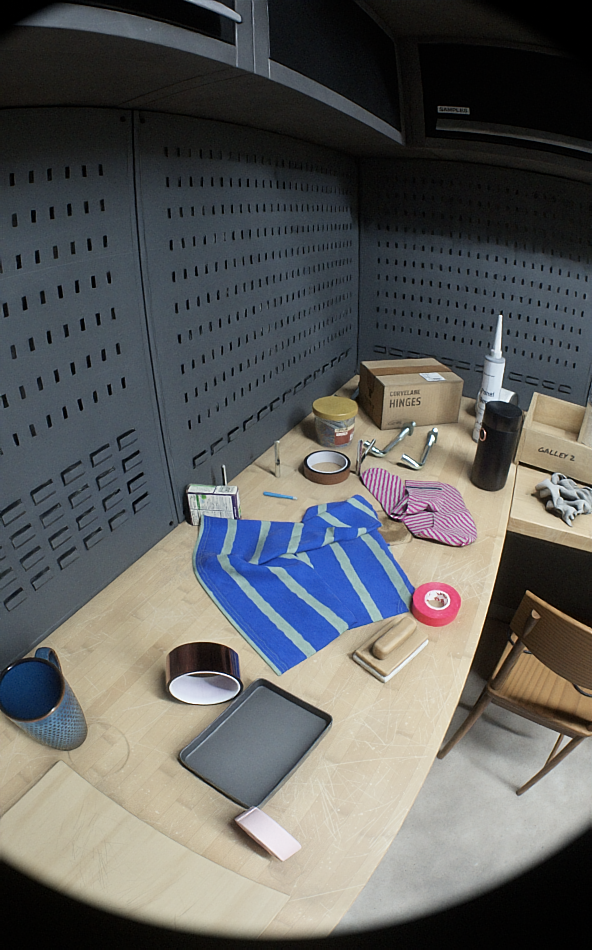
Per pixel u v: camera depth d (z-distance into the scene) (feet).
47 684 1.389
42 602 1.774
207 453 2.644
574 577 4.355
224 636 1.891
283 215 2.730
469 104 2.274
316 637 1.857
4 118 1.013
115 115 1.415
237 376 2.758
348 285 3.917
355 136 2.473
